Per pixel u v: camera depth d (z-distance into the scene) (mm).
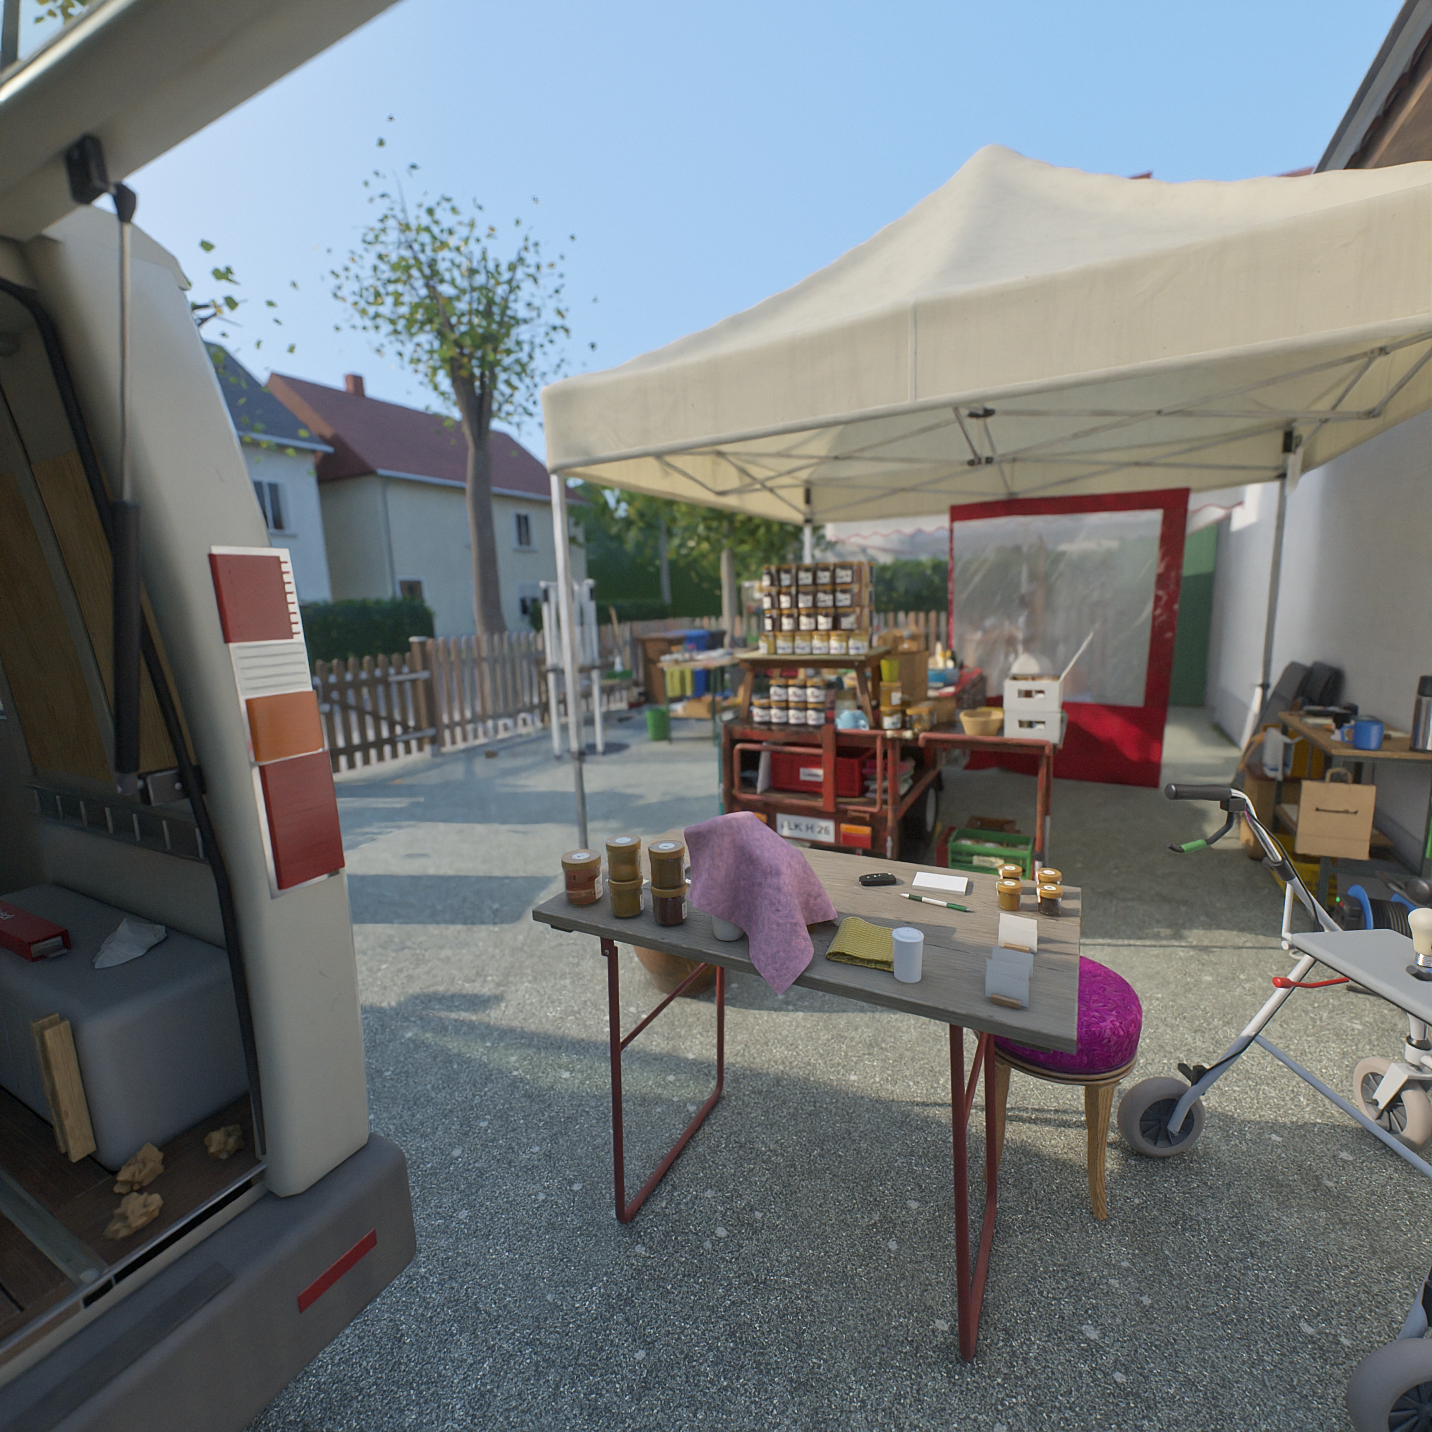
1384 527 3042
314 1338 977
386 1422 1171
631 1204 1552
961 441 4552
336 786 5527
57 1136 1010
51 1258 879
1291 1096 1823
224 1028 1133
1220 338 1757
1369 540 3201
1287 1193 1537
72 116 584
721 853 1214
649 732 6837
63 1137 1014
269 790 940
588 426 2717
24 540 1234
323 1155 1040
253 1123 1025
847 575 2920
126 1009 1022
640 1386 1209
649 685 9179
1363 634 3215
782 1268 1412
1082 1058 1410
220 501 897
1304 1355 1216
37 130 592
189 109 617
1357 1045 2011
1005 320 1978
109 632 1177
